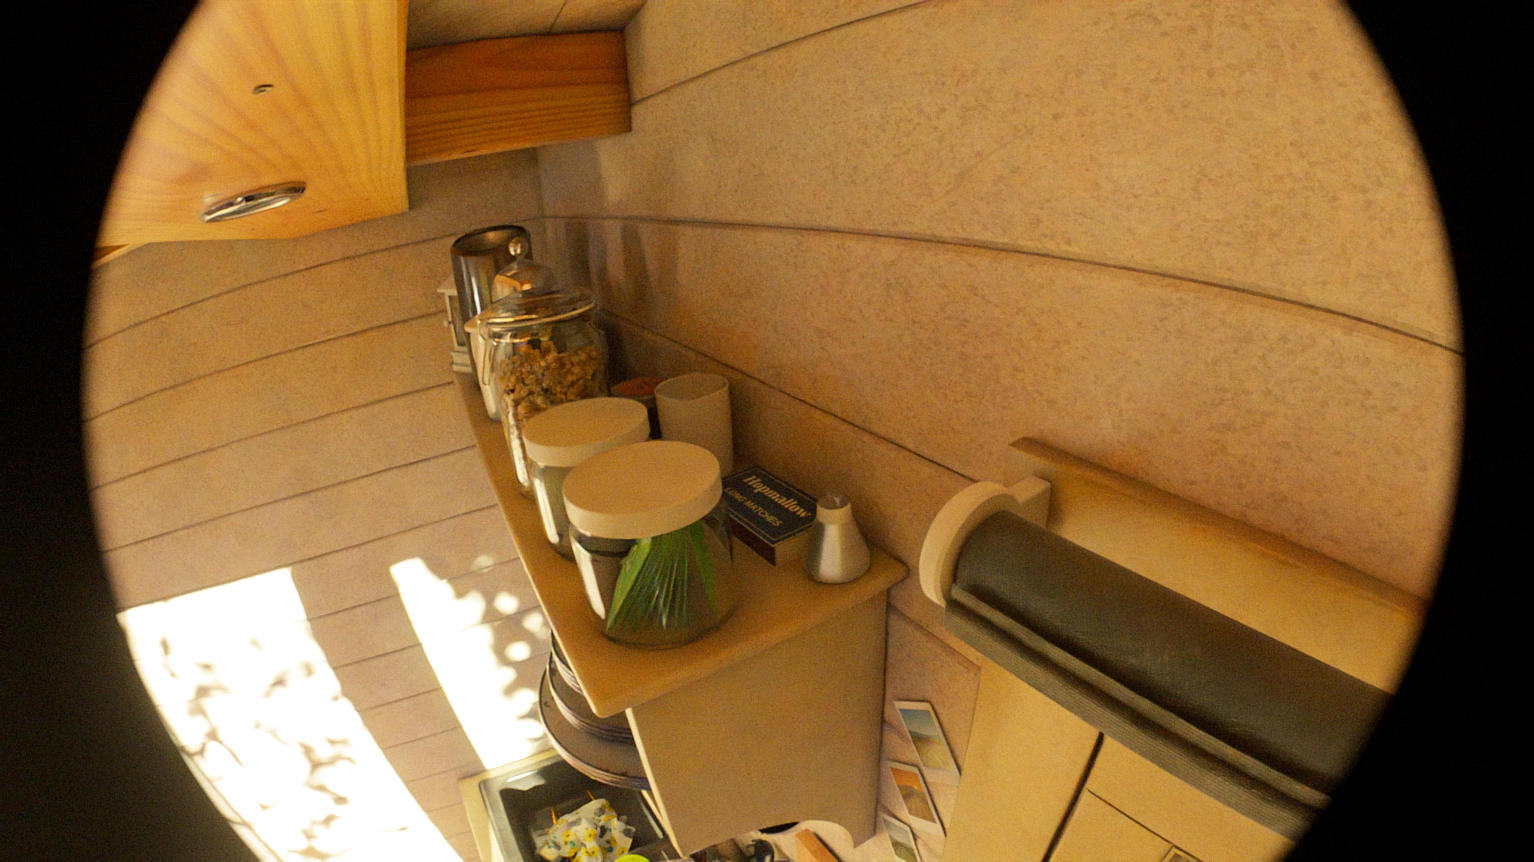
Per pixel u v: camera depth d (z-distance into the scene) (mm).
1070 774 316
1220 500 234
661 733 390
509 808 1328
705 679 398
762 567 456
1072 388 297
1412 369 143
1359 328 165
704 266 616
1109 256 262
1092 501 278
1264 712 142
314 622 1075
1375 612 151
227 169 208
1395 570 154
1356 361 167
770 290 522
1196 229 220
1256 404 212
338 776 1145
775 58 435
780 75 435
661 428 584
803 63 410
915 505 427
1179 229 227
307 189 370
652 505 350
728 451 593
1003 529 255
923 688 466
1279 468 206
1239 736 148
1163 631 184
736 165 521
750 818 469
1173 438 251
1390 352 152
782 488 526
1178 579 241
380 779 1215
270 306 918
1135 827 252
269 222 508
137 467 784
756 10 437
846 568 427
